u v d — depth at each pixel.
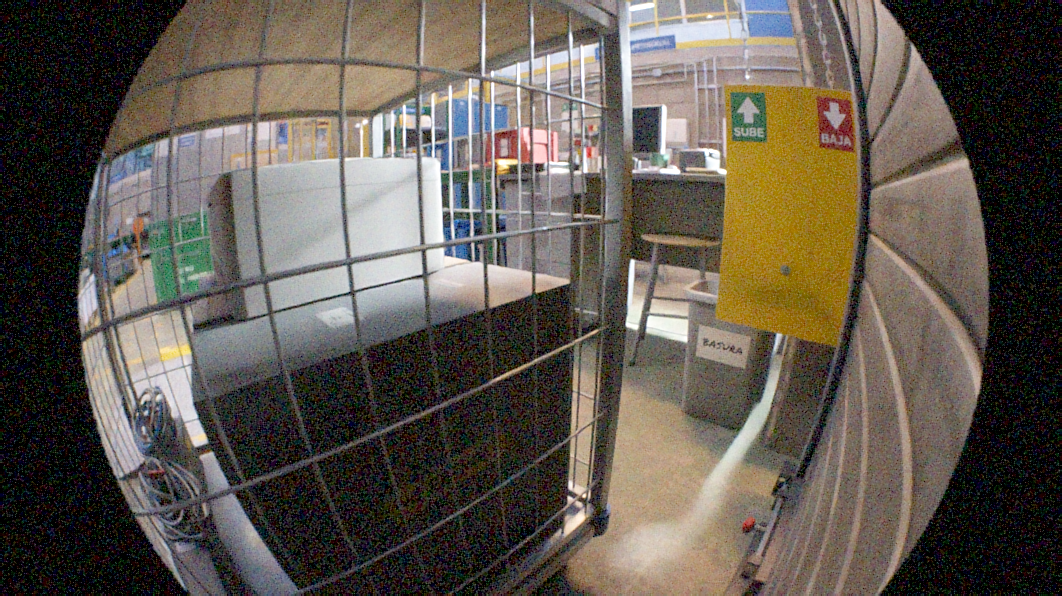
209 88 0.369
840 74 0.596
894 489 0.107
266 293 0.193
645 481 0.894
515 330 0.411
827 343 0.648
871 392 0.254
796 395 0.868
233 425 0.205
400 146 3.836
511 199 1.794
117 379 0.406
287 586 0.383
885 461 0.144
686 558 0.639
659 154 1.506
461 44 0.459
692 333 1.095
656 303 2.339
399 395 0.314
